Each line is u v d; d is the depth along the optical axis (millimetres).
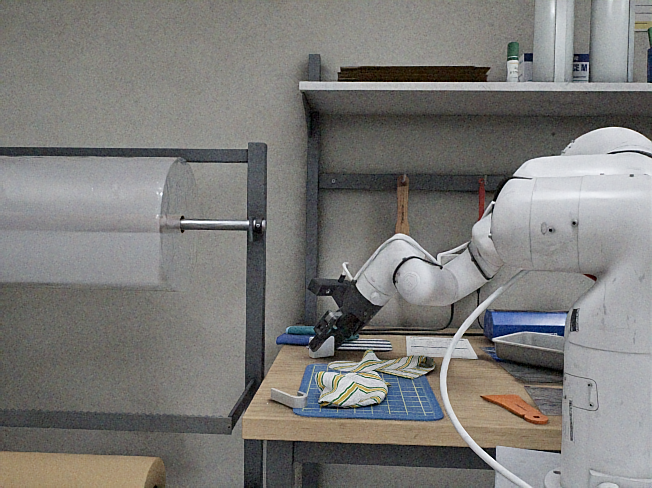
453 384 985
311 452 844
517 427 783
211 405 1574
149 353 1578
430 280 990
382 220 1534
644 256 487
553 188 536
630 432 497
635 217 490
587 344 516
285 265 1552
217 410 1573
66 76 1567
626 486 495
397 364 1091
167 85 1554
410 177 1490
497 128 1512
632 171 589
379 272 1067
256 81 1541
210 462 1579
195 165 1556
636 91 1209
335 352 1216
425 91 1240
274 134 1543
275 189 1547
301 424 798
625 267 496
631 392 496
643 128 1492
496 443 785
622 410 498
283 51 1535
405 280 1007
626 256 496
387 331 1464
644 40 1486
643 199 492
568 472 537
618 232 496
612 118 1496
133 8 1552
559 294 1516
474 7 1505
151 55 1553
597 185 518
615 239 499
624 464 499
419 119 1521
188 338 1571
